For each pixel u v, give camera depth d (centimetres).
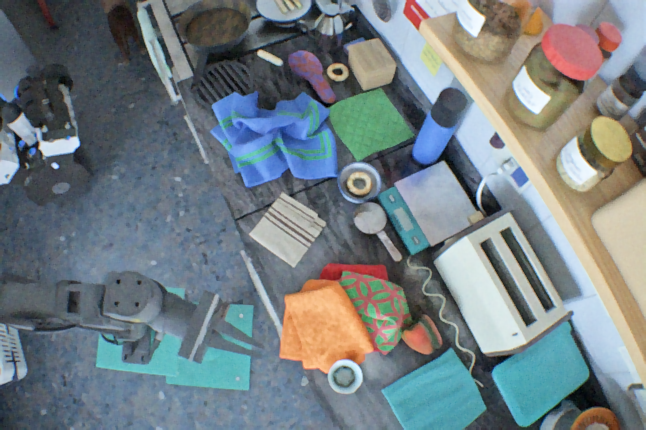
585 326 83.2
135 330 87.0
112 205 199.8
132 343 96.9
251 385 171.6
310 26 134.2
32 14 253.6
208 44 124.4
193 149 212.0
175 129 216.3
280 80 119.3
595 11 51.0
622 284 43.8
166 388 169.5
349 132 112.5
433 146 99.9
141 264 189.4
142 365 96.0
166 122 217.9
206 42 124.7
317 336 89.4
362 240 102.3
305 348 90.2
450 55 55.6
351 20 122.1
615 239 43.0
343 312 86.5
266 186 106.9
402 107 116.9
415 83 112.0
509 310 77.8
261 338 179.1
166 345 98.1
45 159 160.9
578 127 51.9
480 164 100.8
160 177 205.9
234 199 105.4
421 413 87.5
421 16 84.8
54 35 244.1
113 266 188.5
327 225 103.5
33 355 170.7
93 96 224.3
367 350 87.1
